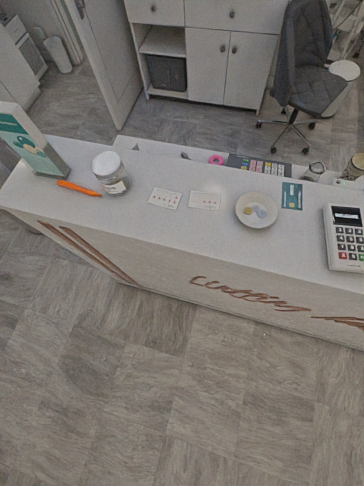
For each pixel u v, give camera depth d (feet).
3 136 1.841
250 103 6.996
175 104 7.821
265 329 4.975
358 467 4.037
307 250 1.799
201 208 2.000
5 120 1.653
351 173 3.067
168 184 2.119
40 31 8.132
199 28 5.629
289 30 4.498
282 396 4.499
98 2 5.269
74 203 2.103
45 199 2.140
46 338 5.183
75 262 5.843
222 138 7.115
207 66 6.372
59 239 2.938
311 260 1.767
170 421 4.457
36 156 1.997
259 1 4.902
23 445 4.455
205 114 7.554
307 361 4.699
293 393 4.506
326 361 4.678
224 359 4.805
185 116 7.575
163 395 4.627
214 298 3.854
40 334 5.224
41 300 5.522
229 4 5.077
